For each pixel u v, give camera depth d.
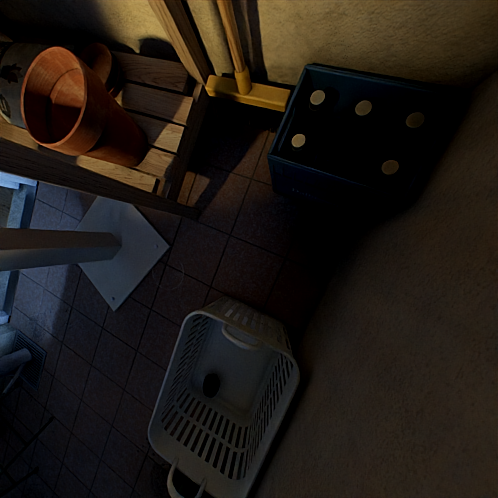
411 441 0.162
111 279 0.791
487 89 0.248
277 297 0.614
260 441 0.471
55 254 0.557
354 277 0.398
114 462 0.851
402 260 0.272
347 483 0.207
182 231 0.701
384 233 0.353
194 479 0.474
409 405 0.177
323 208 0.544
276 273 0.612
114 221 0.773
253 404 0.647
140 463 0.808
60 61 0.329
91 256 0.678
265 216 0.614
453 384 0.150
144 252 0.738
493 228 0.170
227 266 0.658
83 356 0.876
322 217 0.566
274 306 0.618
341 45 0.290
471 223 0.192
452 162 0.255
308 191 0.453
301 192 0.486
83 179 0.284
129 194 0.370
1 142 0.198
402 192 0.304
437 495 0.132
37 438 1.004
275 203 0.603
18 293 0.991
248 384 0.651
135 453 0.813
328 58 0.317
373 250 0.366
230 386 0.670
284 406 0.405
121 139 0.387
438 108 0.298
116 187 0.338
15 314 1.006
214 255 0.670
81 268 0.837
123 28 0.424
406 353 0.203
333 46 0.296
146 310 0.763
